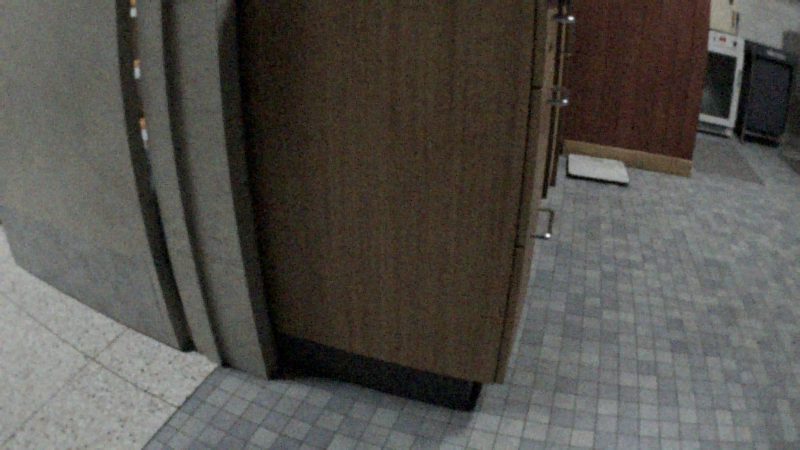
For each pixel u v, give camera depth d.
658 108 2.236
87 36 0.797
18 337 1.041
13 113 1.013
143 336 1.147
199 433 0.884
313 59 0.768
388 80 0.744
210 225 0.905
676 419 0.914
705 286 1.395
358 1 0.703
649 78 2.191
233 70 0.789
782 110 2.804
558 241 1.677
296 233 0.929
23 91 0.955
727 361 1.064
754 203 2.026
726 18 2.762
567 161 2.437
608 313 1.296
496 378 0.925
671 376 1.044
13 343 1.013
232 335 1.029
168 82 0.790
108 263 1.072
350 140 0.809
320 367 1.074
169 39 0.760
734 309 1.269
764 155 2.822
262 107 0.837
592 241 1.677
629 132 2.342
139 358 1.067
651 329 1.219
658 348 1.145
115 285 1.101
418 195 0.811
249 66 0.811
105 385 0.959
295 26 0.753
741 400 0.927
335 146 0.822
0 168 1.165
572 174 2.211
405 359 0.975
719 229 1.766
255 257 0.956
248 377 1.057
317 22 0.738
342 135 0.810
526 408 0.993
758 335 1.141
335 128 0.808
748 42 2.803
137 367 1.037
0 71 0.974
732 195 2.109
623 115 2.318
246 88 0.832
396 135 0.779
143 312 1.098
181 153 0.856
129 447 0.804
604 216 1.863
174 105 0.816
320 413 0.975
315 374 1.085
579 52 2.264
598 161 2.379
